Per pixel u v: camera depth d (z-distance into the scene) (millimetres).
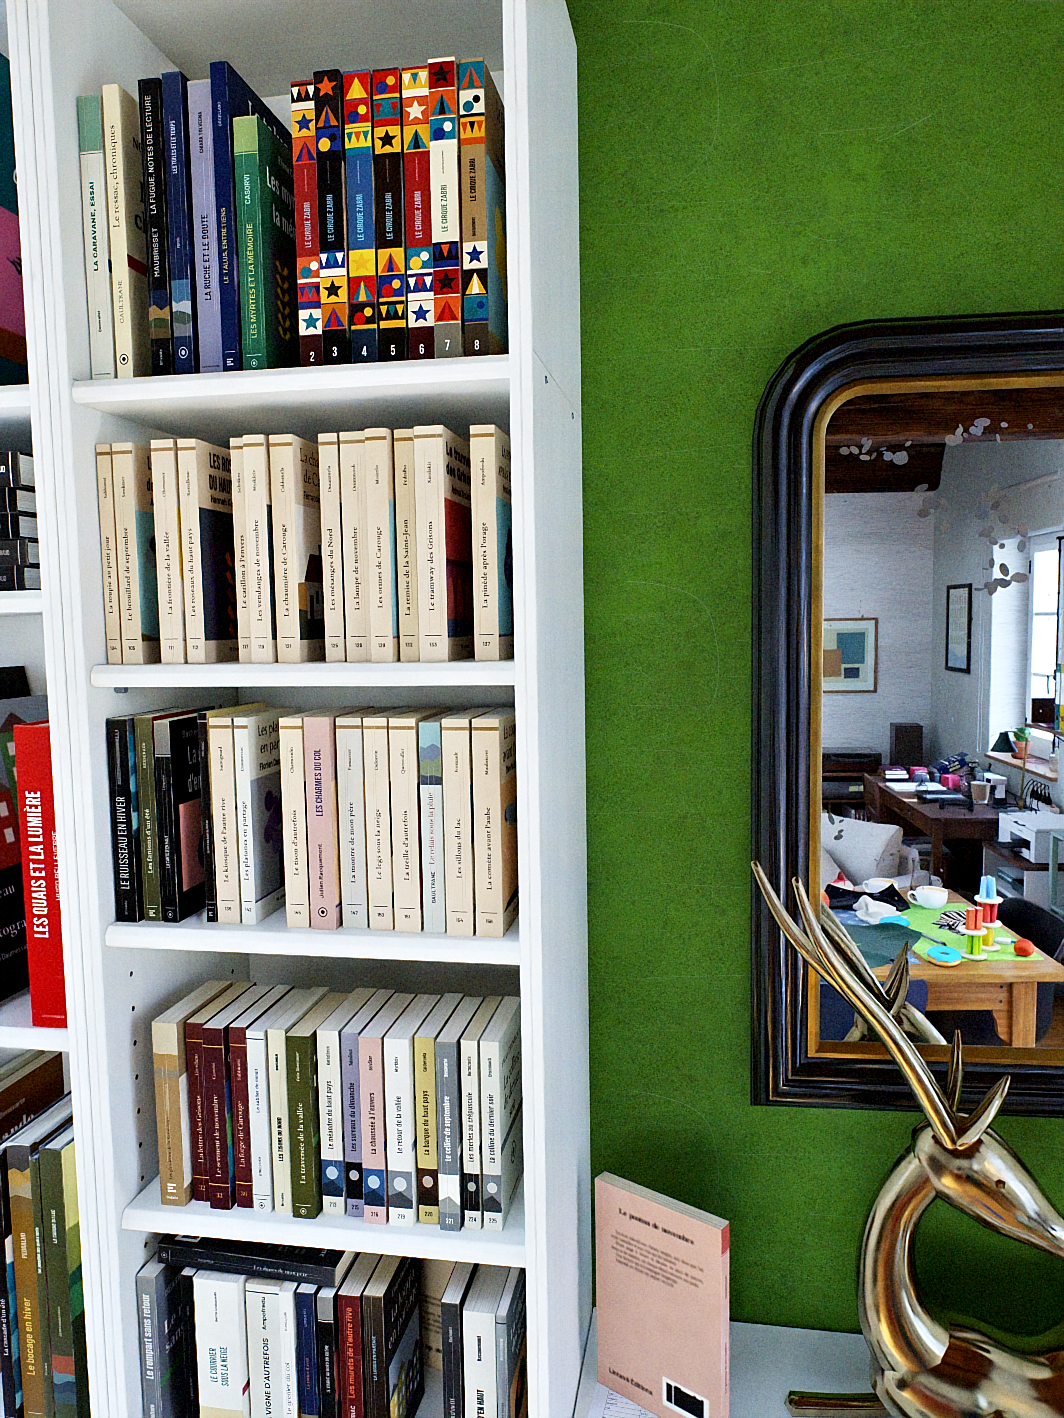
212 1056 880
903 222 960
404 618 822
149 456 874
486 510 801
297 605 833
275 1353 906
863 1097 983
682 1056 1072
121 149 827
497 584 806
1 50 951
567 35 933
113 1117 882
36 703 1071
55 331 820
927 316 929
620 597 1039
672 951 1063
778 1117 1060
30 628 1147
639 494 1026
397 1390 920
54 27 804
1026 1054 976
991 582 948
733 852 1043
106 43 872
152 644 878
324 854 845
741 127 977
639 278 1007
